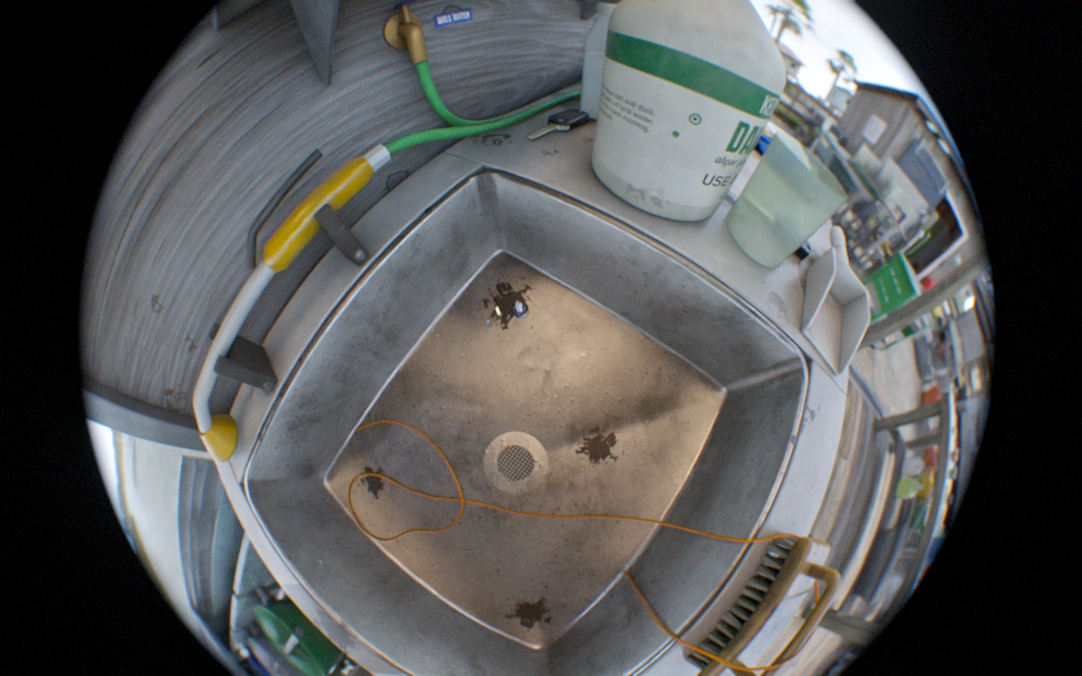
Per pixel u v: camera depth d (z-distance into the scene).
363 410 0.295
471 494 0.266
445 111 0.232
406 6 0.090
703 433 0.281
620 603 0.173
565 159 0.258
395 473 0.272
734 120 0.107
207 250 0.097
